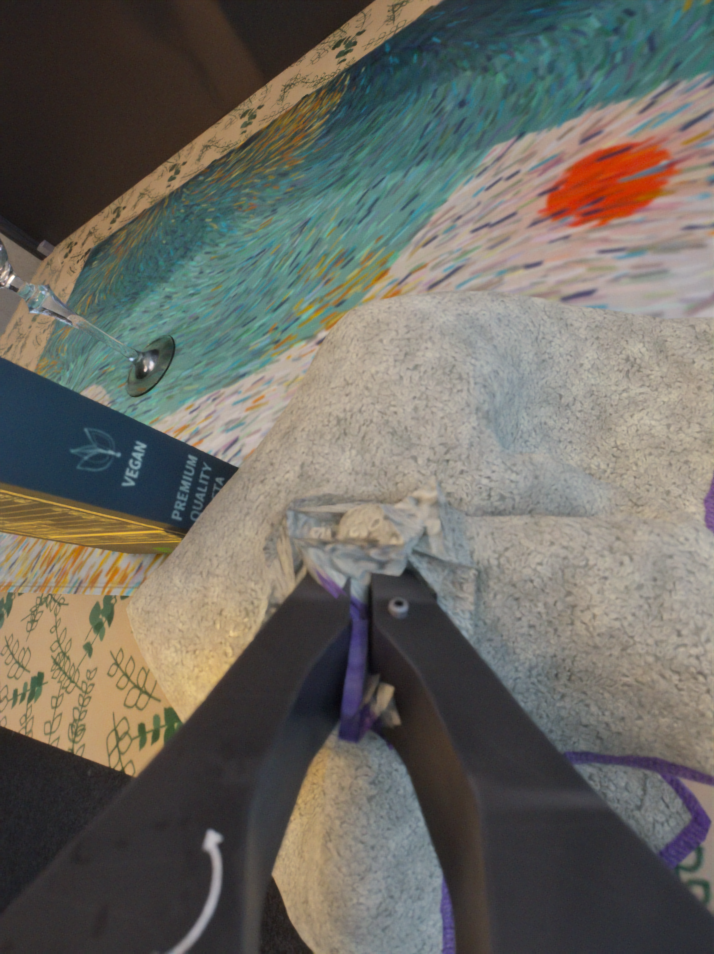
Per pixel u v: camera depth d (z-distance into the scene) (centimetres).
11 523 17.5
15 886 115.0
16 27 46.8
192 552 12.8
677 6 21.4
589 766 11.3
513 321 13.5
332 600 8.2
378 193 28.5
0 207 68.3
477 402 11.1
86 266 59.1
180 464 15.8
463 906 5.1
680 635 8.8
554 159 21.5
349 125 34.8
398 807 10.0
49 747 130.4
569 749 11.0
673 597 8.8
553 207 20.3
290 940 76.6
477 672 6.6
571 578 9.2
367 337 12.0
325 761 13.4
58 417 12.2
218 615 11.2
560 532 9.5
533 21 27.3
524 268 19.7
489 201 22.7
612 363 14.1
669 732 9.3
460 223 23.2
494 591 9.6
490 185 23.2
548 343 13.9
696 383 13.2
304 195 34.0
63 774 122.7
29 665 27.5
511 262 20.2
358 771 9.7
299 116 41.2
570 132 21.7
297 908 12.3
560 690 10.4
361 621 8.1
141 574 25.2
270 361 27.1
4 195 66.3
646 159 18.6
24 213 69.2
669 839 10.1
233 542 11.6
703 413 12.9
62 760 125.2
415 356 11.2
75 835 111.4
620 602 9.1
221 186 44.4
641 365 13.9
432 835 6.4
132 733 20.7
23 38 47.7
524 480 10.7
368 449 10.8
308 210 32.6
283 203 35.3
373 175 29.8
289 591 9.8
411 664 6.7
